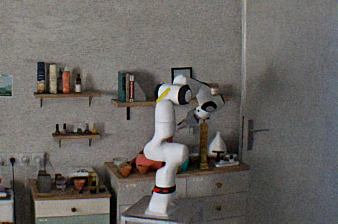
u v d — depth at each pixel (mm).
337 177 3977
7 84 3754
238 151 4027
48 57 3808
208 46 4002
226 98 3805
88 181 3512
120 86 3767
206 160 3566
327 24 3976
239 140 3864
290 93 3907
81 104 3837
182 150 3002
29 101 3778
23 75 3776
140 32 3919
